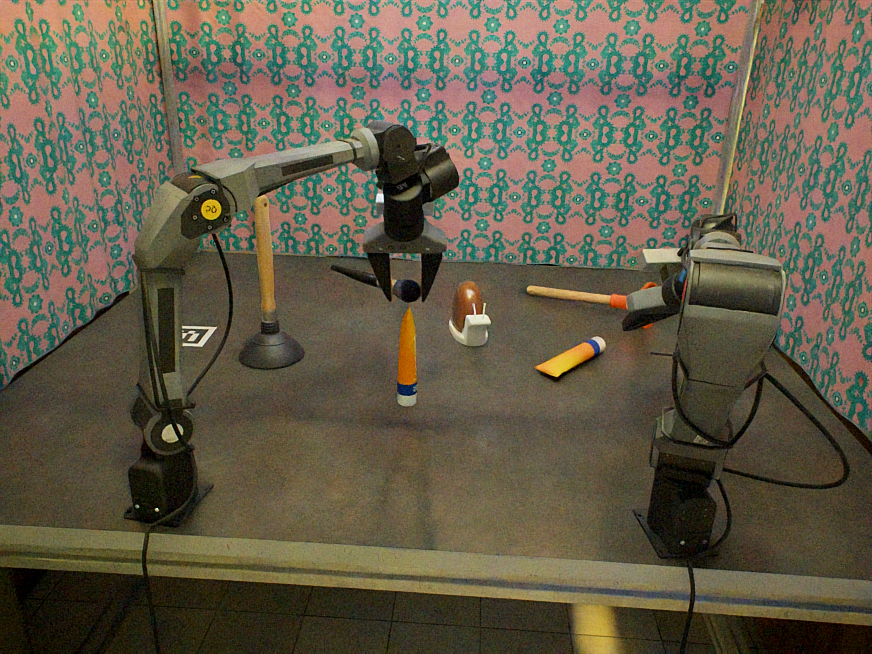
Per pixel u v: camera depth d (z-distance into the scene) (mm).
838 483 761
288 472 1034
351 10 1737
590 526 939
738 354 660
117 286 1661
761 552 901
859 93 1227
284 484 1007
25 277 1305
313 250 1980
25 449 1075
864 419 1179
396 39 1760
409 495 990
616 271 1916
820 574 869
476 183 1888
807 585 871
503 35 1737
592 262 1945
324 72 1795
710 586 882
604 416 1203
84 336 1453
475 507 969
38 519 928
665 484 890
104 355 1374
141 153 1723
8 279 1258
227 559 930
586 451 1103
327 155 911
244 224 1977
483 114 1818
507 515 955
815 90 1373
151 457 912
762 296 637
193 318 1552
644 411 1222
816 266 1348
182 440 866
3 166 1234
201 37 1780
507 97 1791
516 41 1737
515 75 1767
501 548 895
